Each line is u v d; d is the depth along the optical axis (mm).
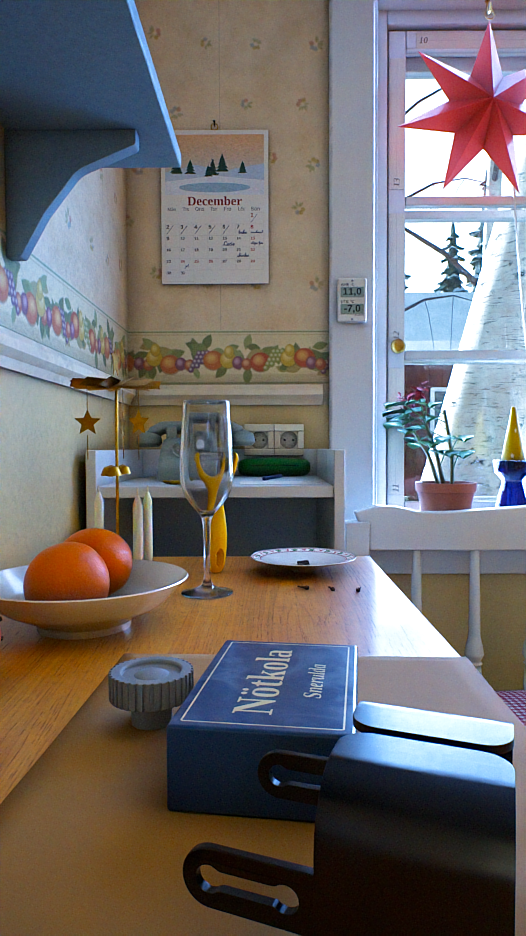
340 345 1437
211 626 592
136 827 279
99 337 1215
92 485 1067
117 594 647
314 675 351
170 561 929
